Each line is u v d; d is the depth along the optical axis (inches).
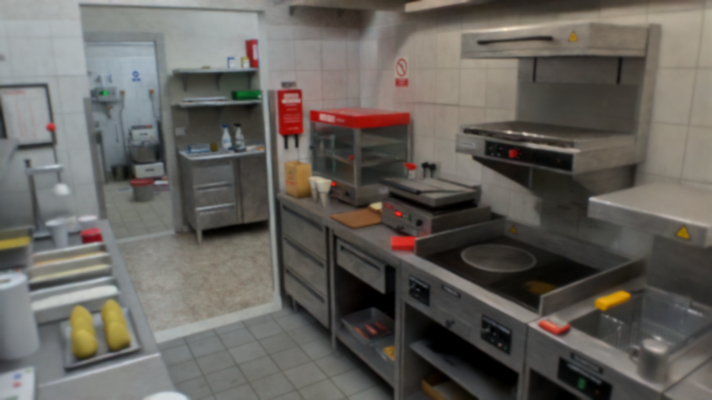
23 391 45.41
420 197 93.14
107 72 316.02
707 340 57.75
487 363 83.52
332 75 135.36
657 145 72.32
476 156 84.77
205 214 194.99
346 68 137.20
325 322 118.84
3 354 55.35
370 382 108.50
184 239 203.60
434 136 116.05
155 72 331.50
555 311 66.10
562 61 80.33
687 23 66.20
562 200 88.22
